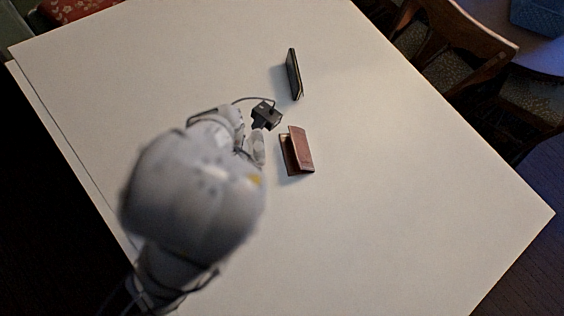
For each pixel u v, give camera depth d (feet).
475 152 3.706
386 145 3.563
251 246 2.973
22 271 5.026
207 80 3.510
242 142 2.032
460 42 4.103
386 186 3.389
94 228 5.386
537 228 3.483
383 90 3.818
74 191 5.542
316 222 3.143
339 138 3.505
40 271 5.061
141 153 0.725
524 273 6.249
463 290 3.128
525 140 7.343
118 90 3.313
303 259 3.002
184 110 3.346
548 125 5.758
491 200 3.518
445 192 3.469
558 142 7.489
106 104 3.242
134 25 3.613
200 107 3.385
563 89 5.832
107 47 3.466
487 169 3.649
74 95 3.224
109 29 3.547
